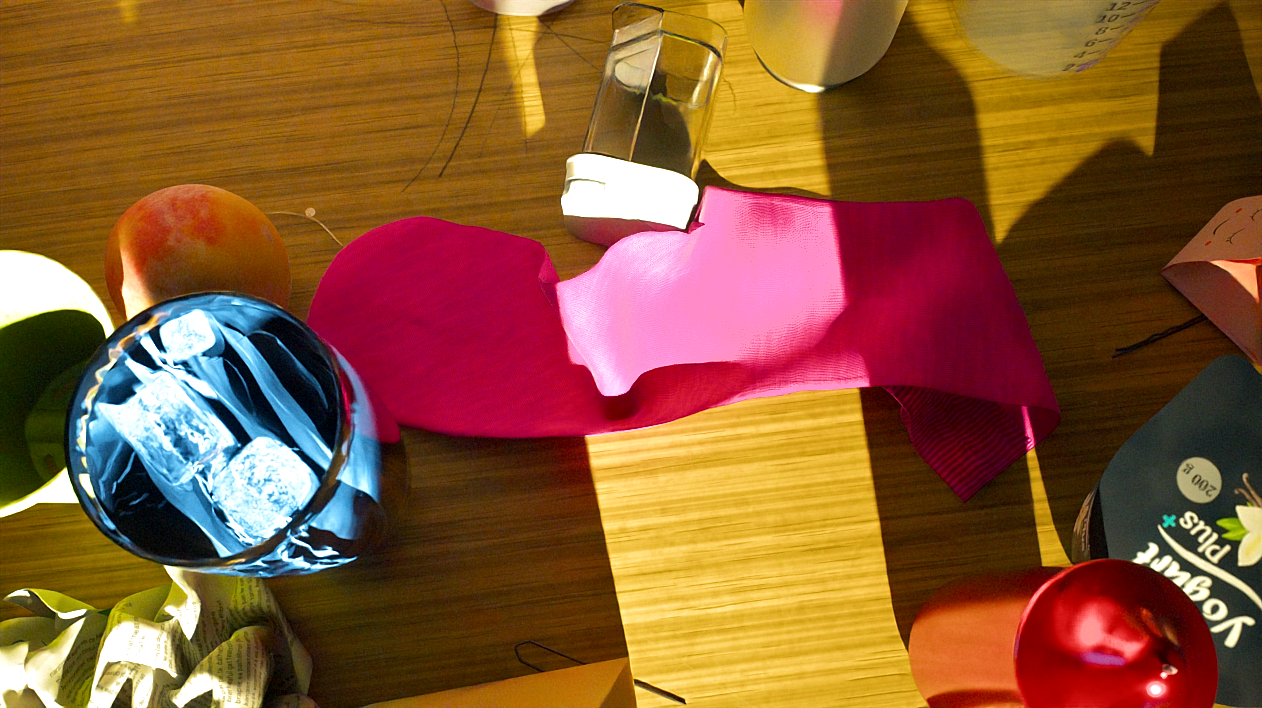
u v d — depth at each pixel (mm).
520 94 489
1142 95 488
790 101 488
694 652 428
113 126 485
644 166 421
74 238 471
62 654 391
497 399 448
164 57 493
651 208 419
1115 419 451
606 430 429
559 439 449
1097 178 478
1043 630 308
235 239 408
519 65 492
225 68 492
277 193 477
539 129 484
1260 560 378
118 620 391
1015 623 315
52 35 497
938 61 493
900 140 483
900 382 432
